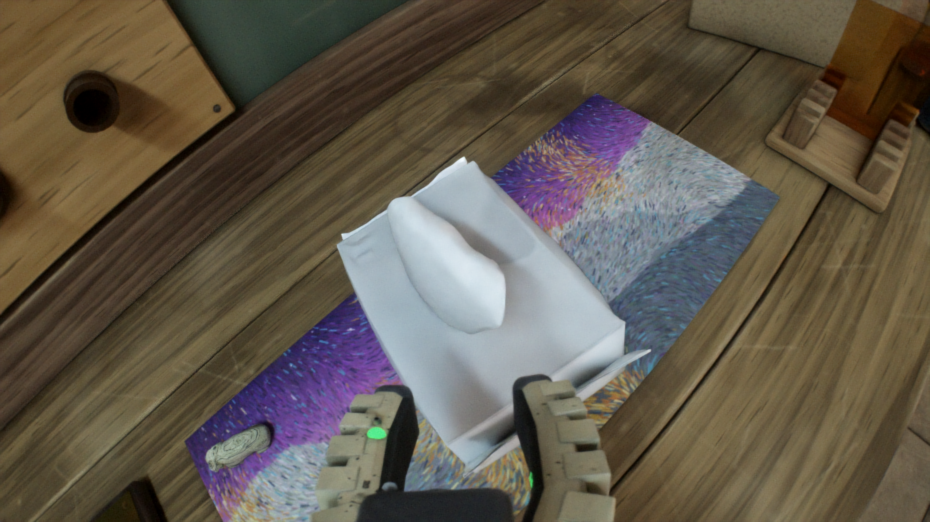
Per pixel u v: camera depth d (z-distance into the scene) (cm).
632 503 25.6
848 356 27.3
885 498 81.3
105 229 35.2
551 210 38.4
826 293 30.2
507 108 46.7
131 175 34.2
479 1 50.9
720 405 27.7
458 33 51.9
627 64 48.0
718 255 33.4
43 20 22.9
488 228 28.4
